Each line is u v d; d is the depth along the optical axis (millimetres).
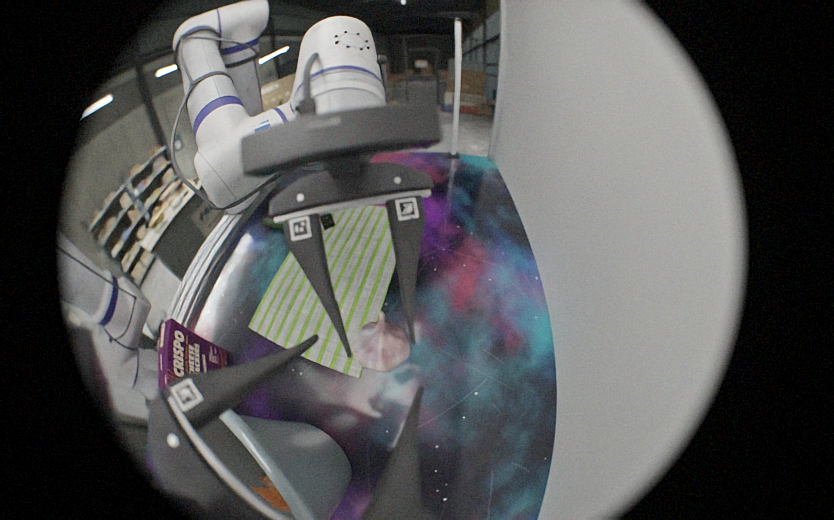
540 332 385
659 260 106
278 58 3933
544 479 137
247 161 86
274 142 88
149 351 210
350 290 494
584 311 276
